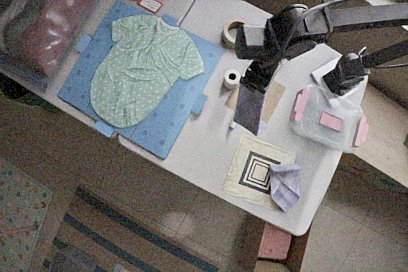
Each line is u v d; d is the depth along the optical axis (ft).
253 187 2.692
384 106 3.717
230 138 2.748
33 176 5.126
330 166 2.716
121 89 2.765
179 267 4.936
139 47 2.813
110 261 4.938
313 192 2.688
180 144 2.742
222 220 5.051
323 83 2.752
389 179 3.930
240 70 2.822
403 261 4.904
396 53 1.753
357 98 2.795
